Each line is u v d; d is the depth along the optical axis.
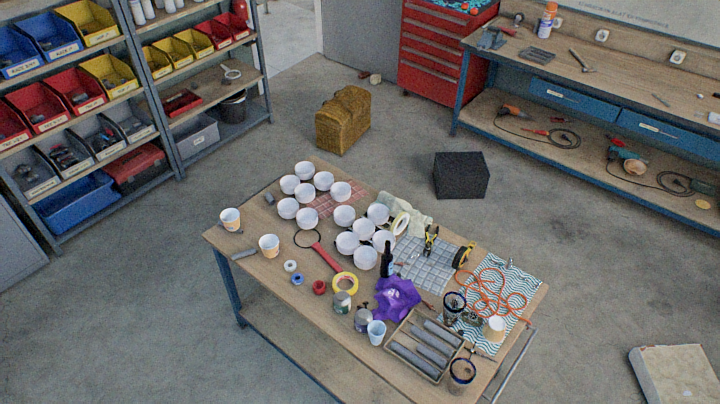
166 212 3.470
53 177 2.911
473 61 3.921
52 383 2.562
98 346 2.715
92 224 3.388
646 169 3.488
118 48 3.305
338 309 1.902
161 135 3.378
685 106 2.877
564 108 3.995
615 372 2.594
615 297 2.936
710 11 2.981
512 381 2.560
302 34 5.498
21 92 2.832
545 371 2.599
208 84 3.789
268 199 2.369
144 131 3.278
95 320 2.835
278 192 2.440
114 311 2.879
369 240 2.202
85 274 3.076
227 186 3.666
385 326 1.782
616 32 3.323
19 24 2.671
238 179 3.723
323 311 1.939
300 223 2.207
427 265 2.102
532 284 2.027
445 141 4.057
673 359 2.497
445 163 3.499
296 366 2.492
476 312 1.919
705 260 3.138
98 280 3.042
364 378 2.391
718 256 3.161
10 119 2.834
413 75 4.270
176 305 2.907
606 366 2.618
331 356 2.476
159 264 3.131
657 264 3.116
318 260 2.126
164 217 3.434
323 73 4.870
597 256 3.165
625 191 3.342
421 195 3.587
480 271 2.069
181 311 2.877
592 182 3.466
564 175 3.742
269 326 2.602
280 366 2.625
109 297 2.950
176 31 3.594
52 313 2.870
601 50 3.384
